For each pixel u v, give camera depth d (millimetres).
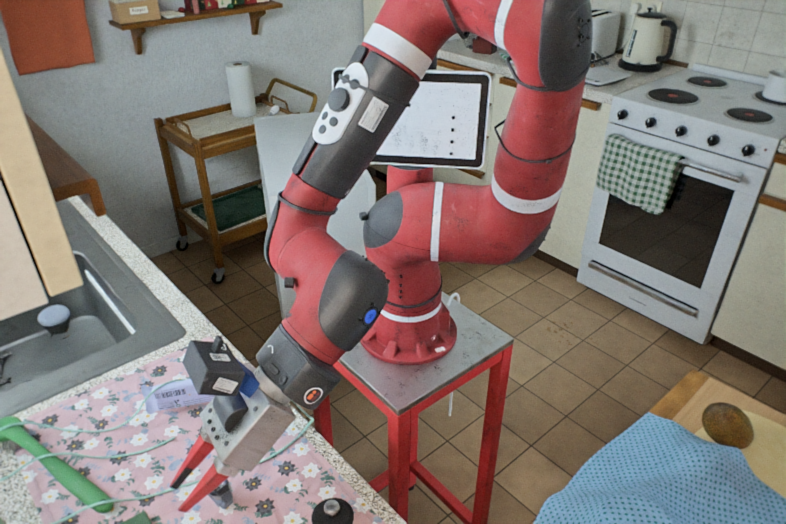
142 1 2388
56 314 1252
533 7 641
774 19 2298
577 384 2259
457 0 690
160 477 837
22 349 1319
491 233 951
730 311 2257
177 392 915
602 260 2581
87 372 1012
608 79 2393
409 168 1031
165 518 784
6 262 308
